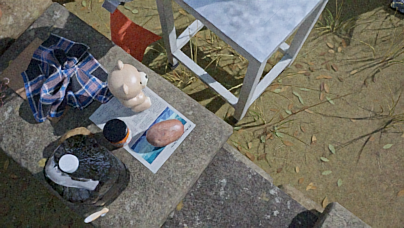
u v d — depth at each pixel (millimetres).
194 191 1117
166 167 1061
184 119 1101
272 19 1163
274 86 1897
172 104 1114
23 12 1198
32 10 1200
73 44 1162
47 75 1118
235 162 1143
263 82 1682
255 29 1153
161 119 1100
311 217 1099
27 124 1094
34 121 1097
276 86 1896
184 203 1107
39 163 1062
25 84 1121
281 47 1732
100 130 1090
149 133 1037
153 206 1031
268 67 1904
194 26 1759
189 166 1063
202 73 1693
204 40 1857
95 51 1161
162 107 1111
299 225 1092
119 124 1013
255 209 1104
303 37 1529
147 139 1042
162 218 1027
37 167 1059
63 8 1205
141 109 1079
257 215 1099
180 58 1713
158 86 1130
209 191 1118
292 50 1667
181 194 1045
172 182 1050
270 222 1094
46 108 1054
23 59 1147
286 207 1106
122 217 1023
